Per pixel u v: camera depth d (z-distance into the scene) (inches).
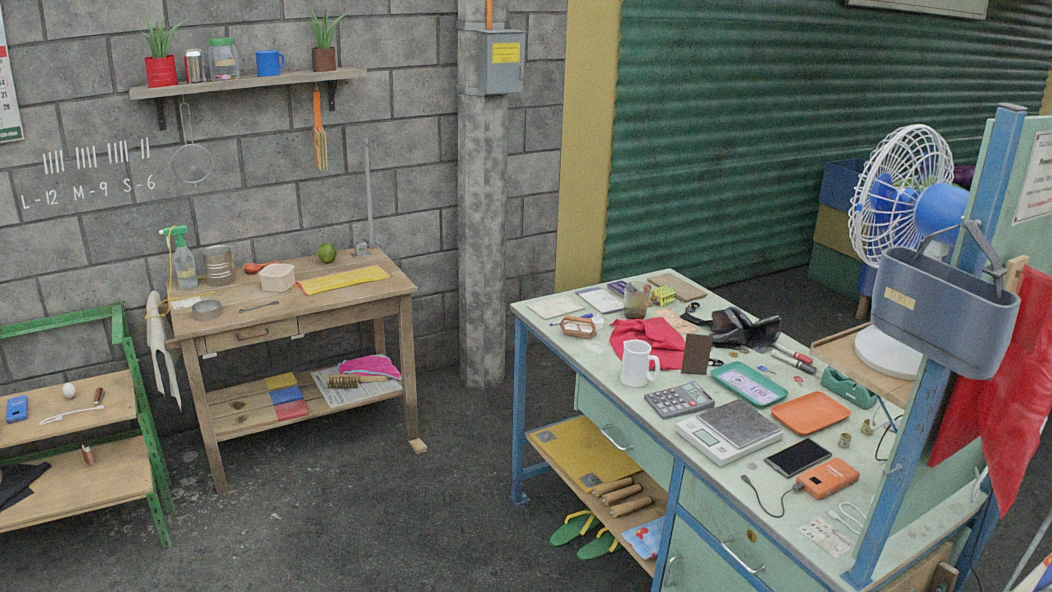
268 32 93.04
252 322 89.10
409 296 100.30
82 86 83.77
